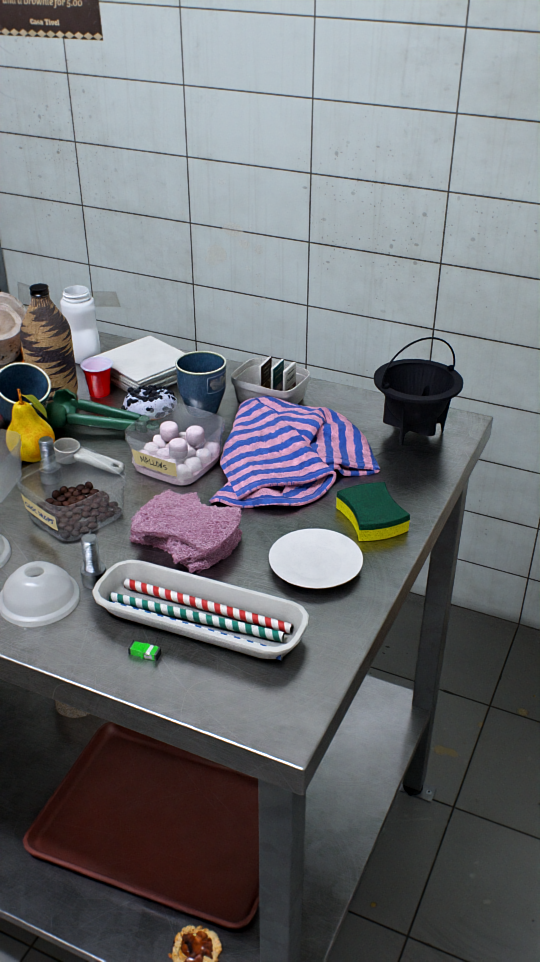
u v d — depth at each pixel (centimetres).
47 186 227.0
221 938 138.9
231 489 126.2
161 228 219.2
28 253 240.3
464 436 140.1
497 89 172.5
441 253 193.2
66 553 116.1
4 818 156.0
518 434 207.0
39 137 220.7
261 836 101.1
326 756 167.1
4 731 171.5
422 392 141.6
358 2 175.0
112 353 155.6
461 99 176.1
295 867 103.8
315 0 178.1
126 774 163.3
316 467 127.6
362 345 212.3
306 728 93.0
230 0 185.0
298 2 179.7
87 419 139.2
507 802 189.8
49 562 114.6
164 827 154.4
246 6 184.3
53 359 142.5
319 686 97.7
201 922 140.9
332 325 213.0
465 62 172.4
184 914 142.0
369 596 109.7
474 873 176.5
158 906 143.0
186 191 211.3
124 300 234.9
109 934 139.3
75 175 221.9
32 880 146.6
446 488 128.5
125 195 218.8
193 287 223.9
